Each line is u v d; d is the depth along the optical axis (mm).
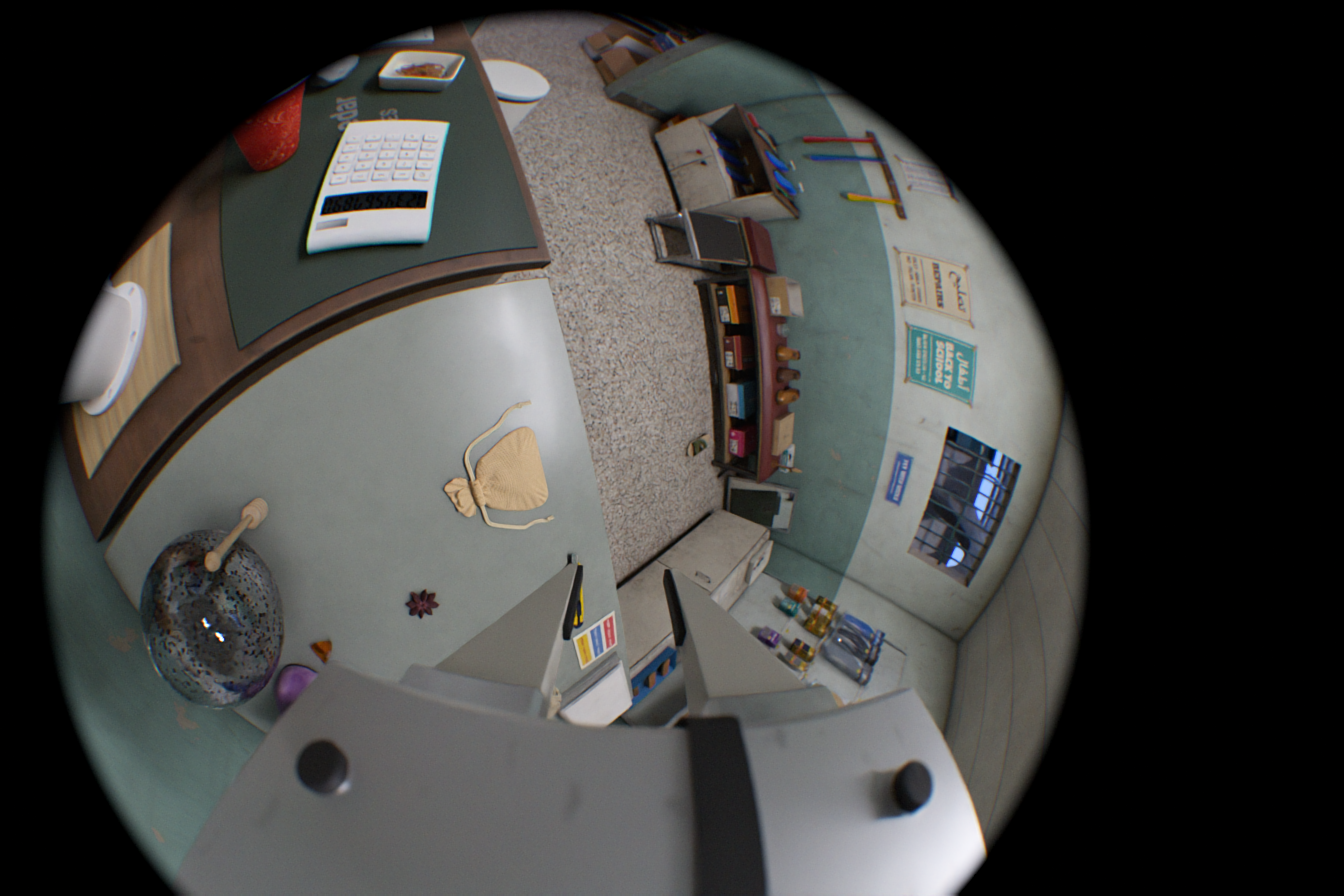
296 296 119
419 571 291
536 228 199
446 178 123
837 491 1476
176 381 71
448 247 170
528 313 244
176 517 109
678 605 80
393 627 294
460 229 164
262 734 209
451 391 241
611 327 1105
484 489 294
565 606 79
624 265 988
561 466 341
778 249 892
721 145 457
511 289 224
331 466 204
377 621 280
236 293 78
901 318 546
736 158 497
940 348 418
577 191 699
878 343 764
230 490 147
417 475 255
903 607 1188
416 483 257
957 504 2384
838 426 1273
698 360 1477
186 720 93
